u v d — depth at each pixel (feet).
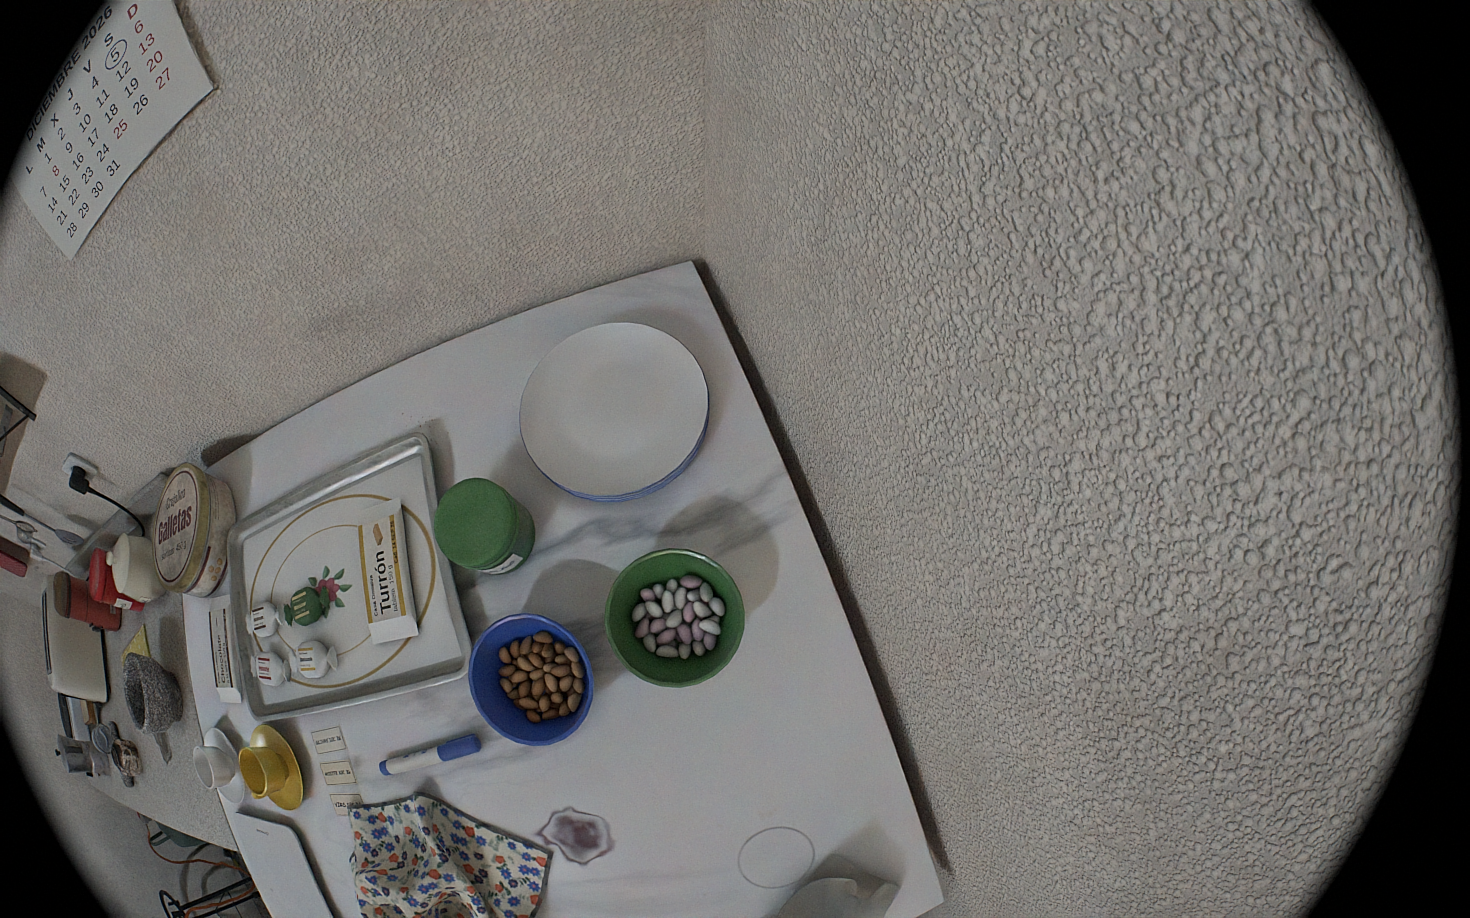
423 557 1.402
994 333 0.562
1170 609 0.343
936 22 0.376
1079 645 0.515
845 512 1.352
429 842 0.966
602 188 1.439
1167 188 0.230
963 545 0.792
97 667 0.832
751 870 1.074
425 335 1.712
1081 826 0.481
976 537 0.744
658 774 1.195
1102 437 0.423
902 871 1.045
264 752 0.967
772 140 0.956
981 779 0.853
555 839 1.098
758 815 1.147
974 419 0.668
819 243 0.960
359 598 1.338
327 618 1.302
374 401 1.625
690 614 1.289
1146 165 0.240
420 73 0.798
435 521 1.239
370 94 0.771
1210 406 0.263
